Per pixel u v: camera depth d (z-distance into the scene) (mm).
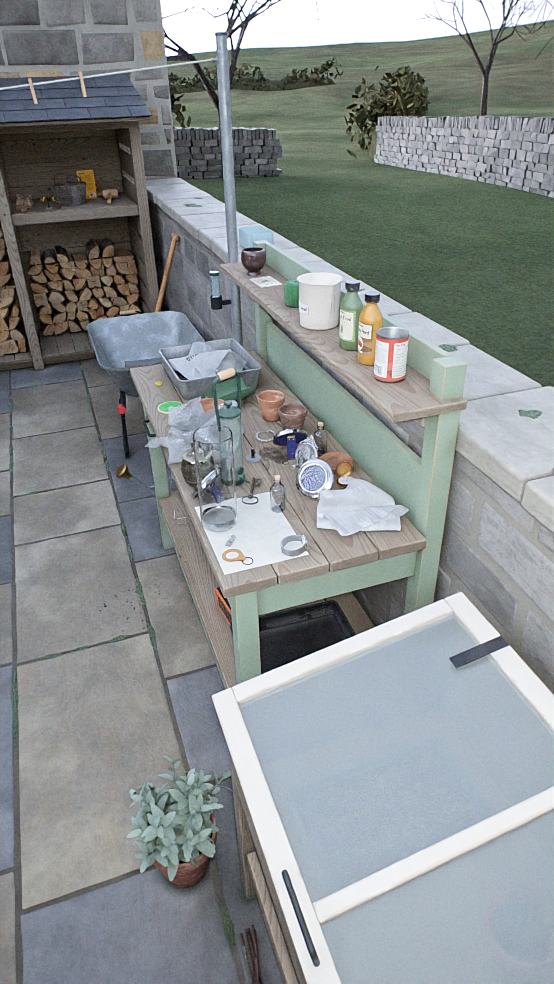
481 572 1564
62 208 4510
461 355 1869
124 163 4797
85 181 4759
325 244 8339
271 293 2163
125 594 2758
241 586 1488
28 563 2948
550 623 1355
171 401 2309
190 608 2675
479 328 5533
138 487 3469
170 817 1583
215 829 1672
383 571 1680
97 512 3280
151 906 1720
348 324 1667
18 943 1656
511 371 1763
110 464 3681
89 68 4679
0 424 4146
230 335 3394
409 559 1689
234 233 2628
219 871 1792
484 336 5367
